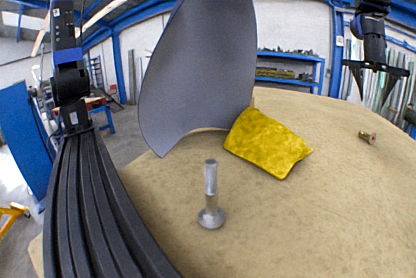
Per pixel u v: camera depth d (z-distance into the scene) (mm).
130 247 81
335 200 131
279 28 2421
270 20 2416
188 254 101
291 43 2466
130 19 3469
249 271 86
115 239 80
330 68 2303
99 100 2309
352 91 2240
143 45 3958
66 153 184
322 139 266
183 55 216
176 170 200
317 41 2187
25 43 2699
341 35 1796
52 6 126
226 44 202
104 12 2539
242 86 240
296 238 104
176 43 196
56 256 60
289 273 79
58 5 134
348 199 127
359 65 198
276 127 211
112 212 101
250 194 156
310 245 95
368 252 66
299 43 2389
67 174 140
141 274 63
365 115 471
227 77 240
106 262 65
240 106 274
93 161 165
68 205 100
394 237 62
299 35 2307
